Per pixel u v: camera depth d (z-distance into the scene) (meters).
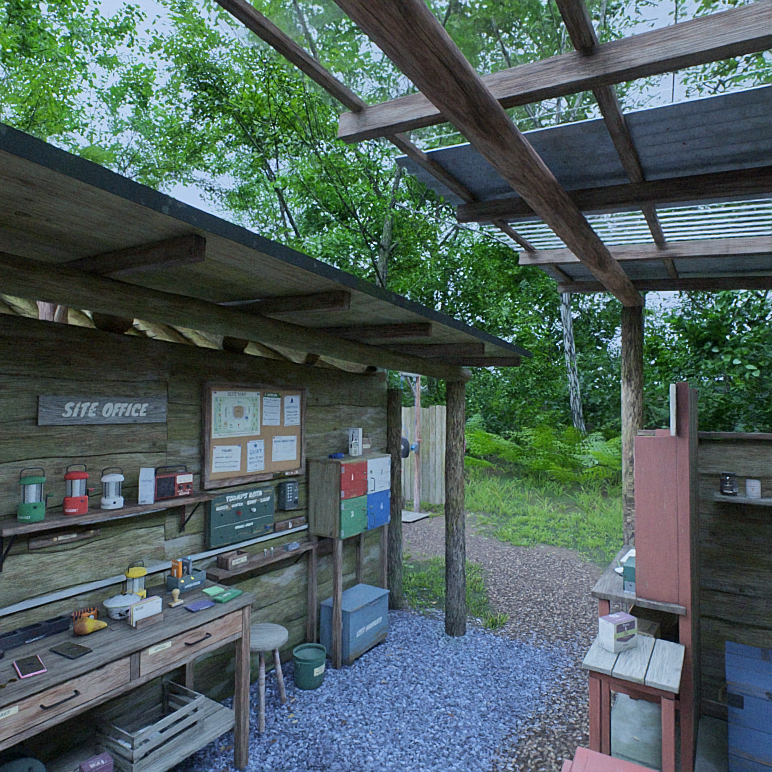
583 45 1.126
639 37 1.070
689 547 2.176
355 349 2.832
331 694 3.114
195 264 1.819
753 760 2.256
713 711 2.907
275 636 2.858
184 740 2.320
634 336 3.190
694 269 3.013
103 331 2.454
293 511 3.518
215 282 2.080
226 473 2.989
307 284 2.017
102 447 2.433
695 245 2.386
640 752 2.592
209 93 18.177
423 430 8.515
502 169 1.380
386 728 2.785
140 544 2.591
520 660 3.533
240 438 3.078
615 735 2.725
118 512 2.283
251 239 1.559
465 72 1.033
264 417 3.240
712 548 2.947
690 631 2.164
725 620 2.907
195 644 2.255
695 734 2.380
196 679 2.853
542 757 2.553
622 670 1.959
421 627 4.061
